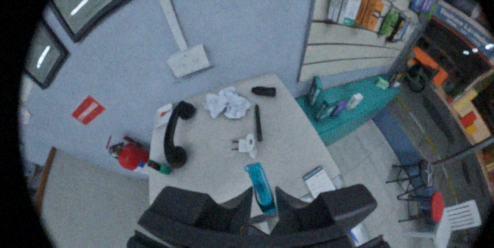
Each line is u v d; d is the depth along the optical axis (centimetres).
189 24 23.3
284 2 26.6
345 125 61.5
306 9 29.8
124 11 11.0
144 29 17.7
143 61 23.8
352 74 73.9
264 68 46.4
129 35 16.1
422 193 61.1
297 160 28.5
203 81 40.3
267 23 31.3
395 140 107.5
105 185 41.2
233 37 31.7
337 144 126.0
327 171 26.4
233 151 30.3
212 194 24.2
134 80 26.0
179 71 30.0
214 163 28.5
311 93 63.0
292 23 33.4
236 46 34.7
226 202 6.8
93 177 32.8
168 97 38.2
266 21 30.7
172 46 25.7
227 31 29.5
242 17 27.4
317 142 30.9
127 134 39.5
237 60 39.1
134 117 35.7
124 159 33.7
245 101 36.5
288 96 40.5
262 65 44.9
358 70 72.2
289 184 25.4
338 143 126.6
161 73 30.0
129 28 14.9
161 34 21.4
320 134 57.4
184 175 26.4
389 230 59.8
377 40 47.6
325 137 62.2
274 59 44.3
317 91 56.3
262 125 34.4
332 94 72.5
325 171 26.4
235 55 37.2
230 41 32.5
